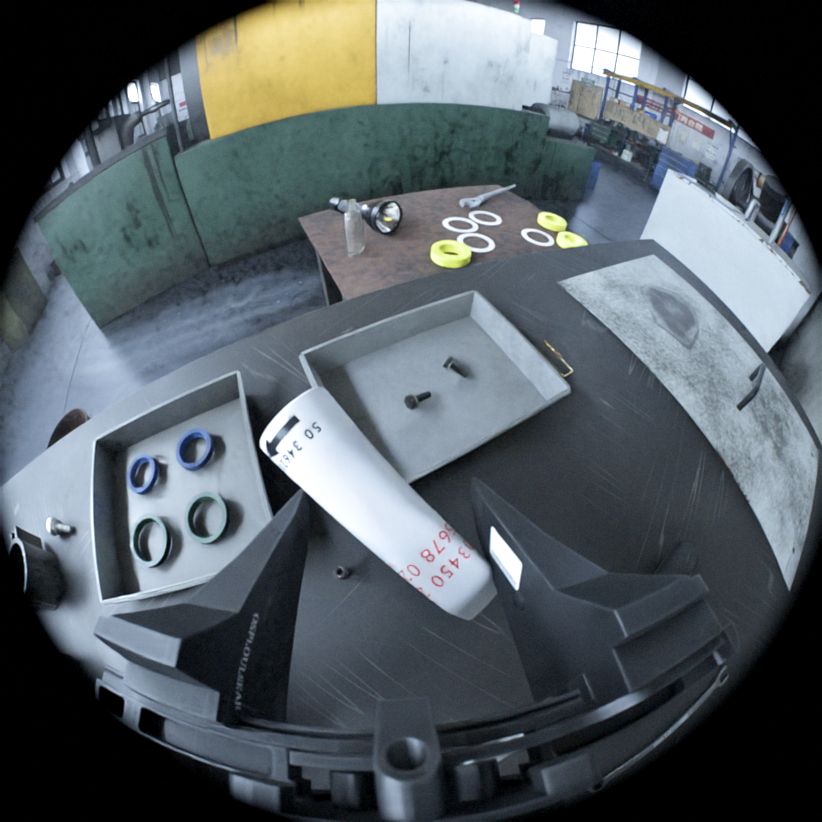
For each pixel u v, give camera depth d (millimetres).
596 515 207
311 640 160
